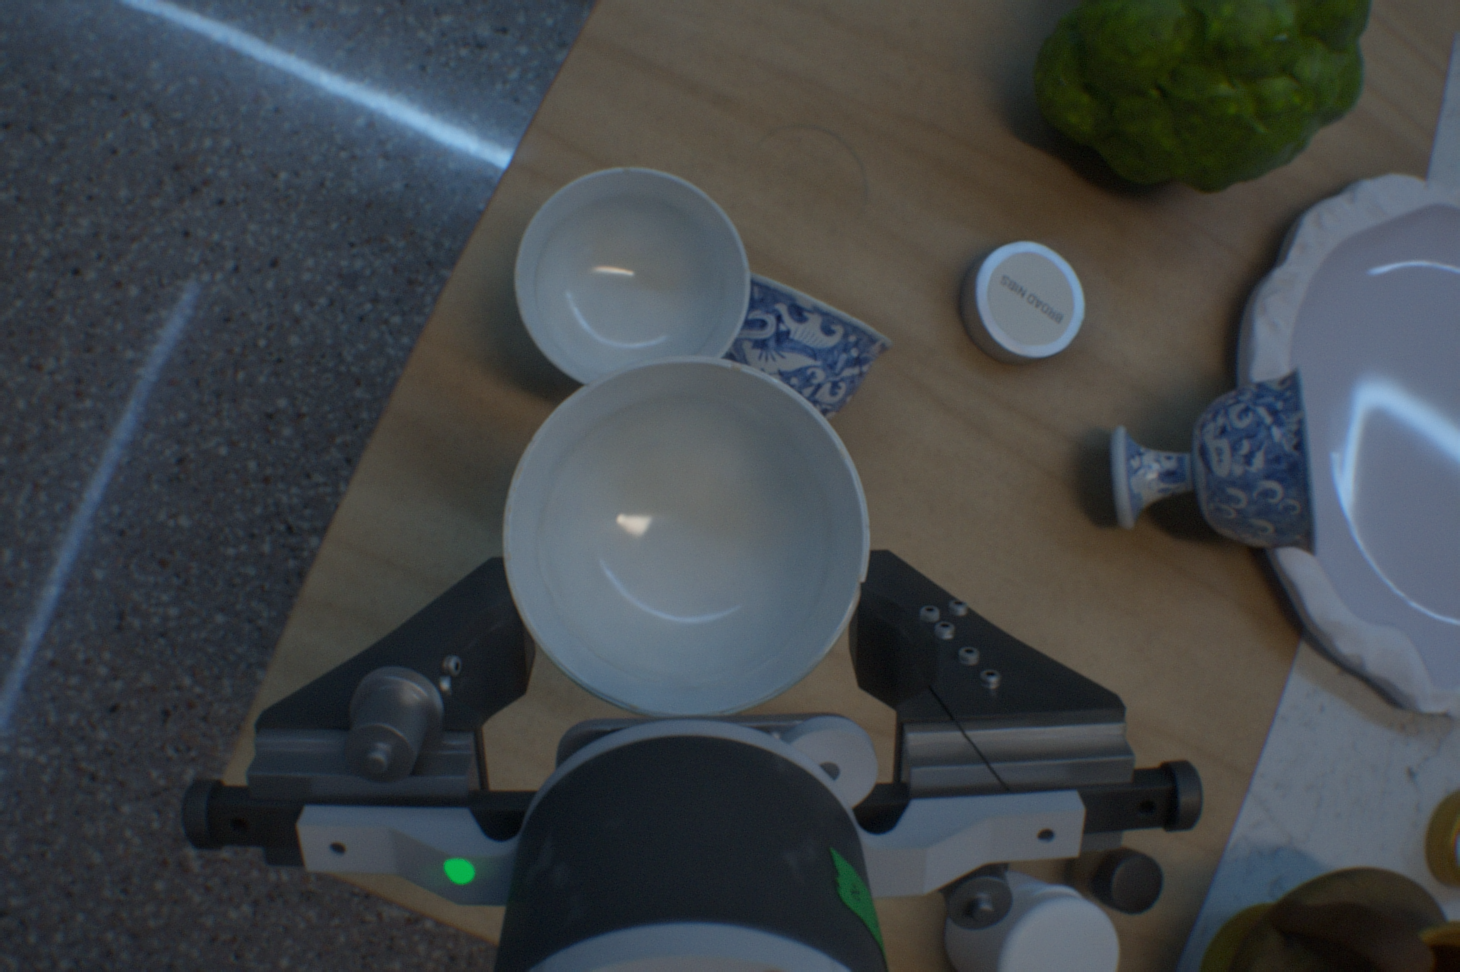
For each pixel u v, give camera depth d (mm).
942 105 544
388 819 205
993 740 219
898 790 215
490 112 1368
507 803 211
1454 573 573
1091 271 553
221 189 1297
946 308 536
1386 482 567
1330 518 555
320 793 209
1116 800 213
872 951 162
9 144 1246
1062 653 535
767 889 156
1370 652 540
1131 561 545
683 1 523
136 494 1254
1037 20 559
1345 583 549
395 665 241
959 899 216
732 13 527
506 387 494
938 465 529
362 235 1327
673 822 167
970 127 546
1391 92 604
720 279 445
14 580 1217
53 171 1256
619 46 515
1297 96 458
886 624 271
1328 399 562
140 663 1241
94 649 1231
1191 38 449
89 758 1220
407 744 201
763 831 168
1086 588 540
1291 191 582
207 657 1257
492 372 493
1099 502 544
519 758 483
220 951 1232
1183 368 559
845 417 522
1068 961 460
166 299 1276
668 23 520
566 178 506
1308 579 536
